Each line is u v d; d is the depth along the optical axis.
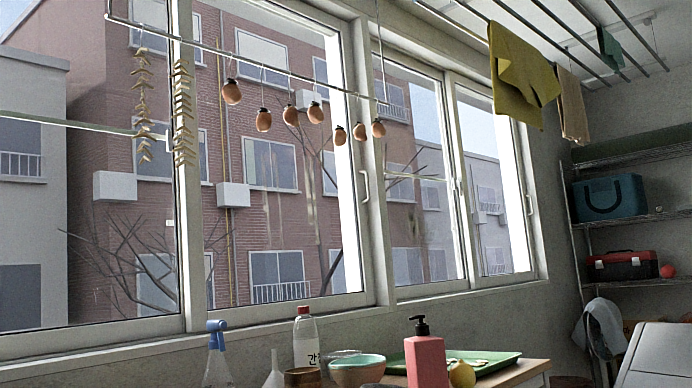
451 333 2.190
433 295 2.269
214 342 1.218
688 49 3.121
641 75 3.504
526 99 2.026
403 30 2.312
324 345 1.633
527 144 3.204
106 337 1.244
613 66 2.208
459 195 2.619
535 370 1.456
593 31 2.734
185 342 1.286
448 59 2.591
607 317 2.971
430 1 2.294
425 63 2.614
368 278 1.941
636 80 3.534
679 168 3.342
